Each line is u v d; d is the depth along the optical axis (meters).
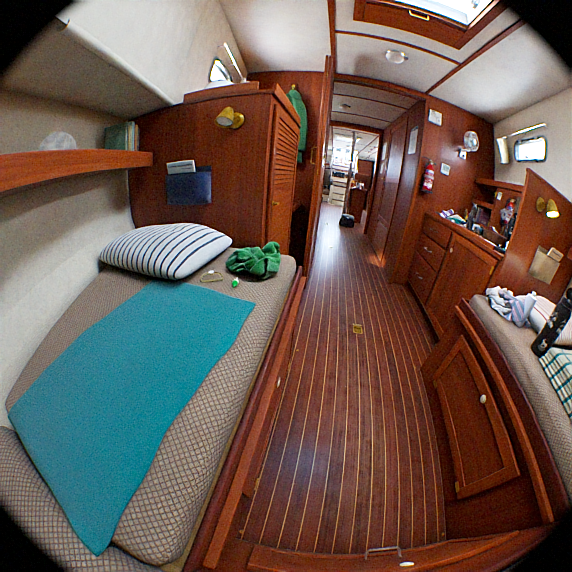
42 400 0.187
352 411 0.885
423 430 0.757
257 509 0.483
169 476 0.188
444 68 0.609
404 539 0.329
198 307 0.513
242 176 0.782
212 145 0.727
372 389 0.995
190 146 0.738
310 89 1.296
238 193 0.822
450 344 0.855
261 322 0.510
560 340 0.362
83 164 0.324
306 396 0.954
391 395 0.957
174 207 0.903
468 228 1.074
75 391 0.238
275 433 0.777
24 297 0.283
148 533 0.105
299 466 0.652
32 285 0.318
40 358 0.259
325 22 0.521
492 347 0.550
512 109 0.576
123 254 0.593
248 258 0.645
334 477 0.609
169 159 0.779
